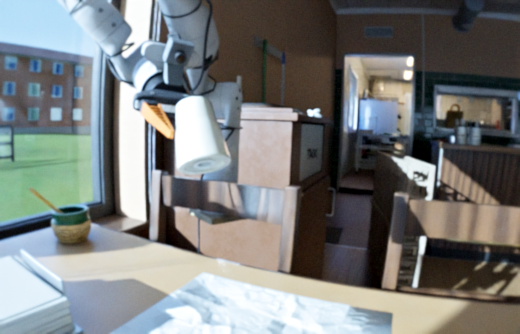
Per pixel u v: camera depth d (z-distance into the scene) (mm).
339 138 4763
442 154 2184
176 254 572
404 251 1743
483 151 2020
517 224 518
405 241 1644
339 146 4772
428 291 584
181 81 453
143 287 439
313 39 3373
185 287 451
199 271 509
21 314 252
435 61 4107
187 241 1246
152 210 790
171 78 444
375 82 10422
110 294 407
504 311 354
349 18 4509
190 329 349
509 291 1638
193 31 576
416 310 389
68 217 557
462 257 2209
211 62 661
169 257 556
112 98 1193
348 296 439
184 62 439
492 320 339
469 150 2102
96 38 521
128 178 1206
